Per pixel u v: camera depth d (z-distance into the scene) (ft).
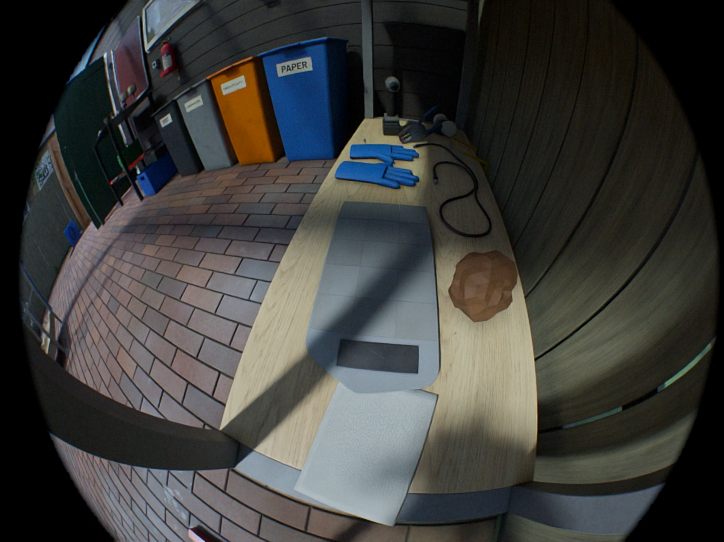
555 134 0.945
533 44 0.811
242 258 2.180
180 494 0.757
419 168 2.105
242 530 0.737
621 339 0.456
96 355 1.249
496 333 1.105
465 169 2.098
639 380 0.287
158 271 2.122
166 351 1.518
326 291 1.231
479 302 1.015
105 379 1.117
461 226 1.596
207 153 3.321
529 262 1.398
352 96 3.457
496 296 1.004
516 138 1.540
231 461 0.696
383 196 1.810
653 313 0.282
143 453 0.253
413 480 0.721
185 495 0.772
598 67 0.306
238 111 2.648
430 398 0.936
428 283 1.247
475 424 0.844
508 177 1.789
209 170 3.673
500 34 1.281
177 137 2.918
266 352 1.075
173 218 2.808
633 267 0.424
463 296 1.046
